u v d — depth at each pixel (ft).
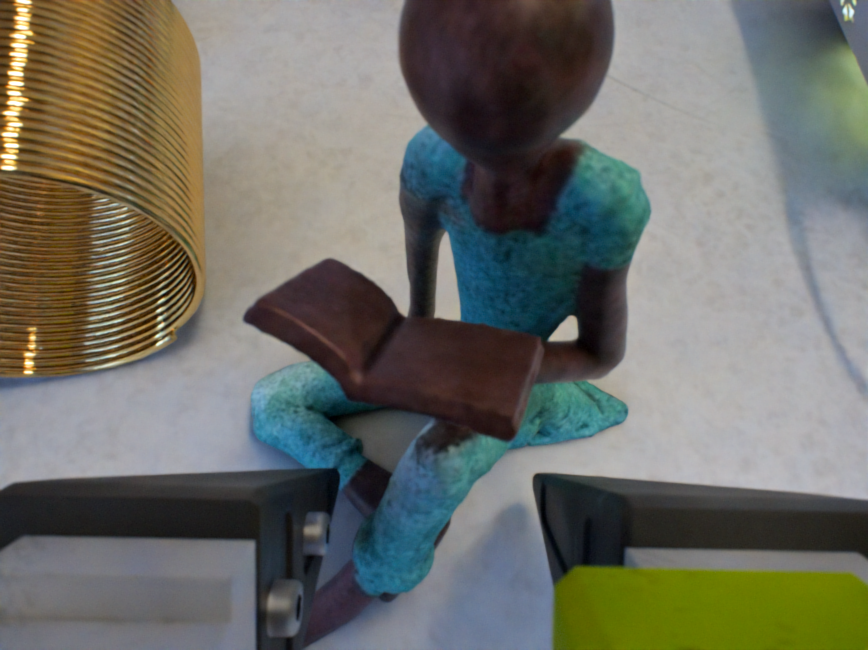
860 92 0.629
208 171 0.595
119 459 0.472
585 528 0.272
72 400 0.494
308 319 0.233
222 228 0.566
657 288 0.532
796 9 0.685
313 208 0.574
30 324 0.507
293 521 0.274
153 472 0.468
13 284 0.515
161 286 0.513
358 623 0.420
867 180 0.579
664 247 0.550
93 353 0.504
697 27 0.674
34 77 0.365
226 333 0.518
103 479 0.255
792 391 0.489
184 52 0.485
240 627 0.202
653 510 0.217
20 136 0.344
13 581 0.192
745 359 0.502
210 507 0.217
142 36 0.436
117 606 0.192
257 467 0.468
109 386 0.499
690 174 0.585
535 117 0.190
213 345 0.514
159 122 0.418
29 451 0.476
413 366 0.239
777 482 0.458
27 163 0.340
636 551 0.215
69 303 0.522
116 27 0.419
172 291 0.500
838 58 0.650
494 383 0.233
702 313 0.520
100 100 0.385
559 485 0.328
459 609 0.423
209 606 0.192
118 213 0.563
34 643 0.180
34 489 0.223
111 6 0.423
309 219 0.569
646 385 0.493
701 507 0.218
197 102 0.492
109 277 0.536
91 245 0.551
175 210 0.404
